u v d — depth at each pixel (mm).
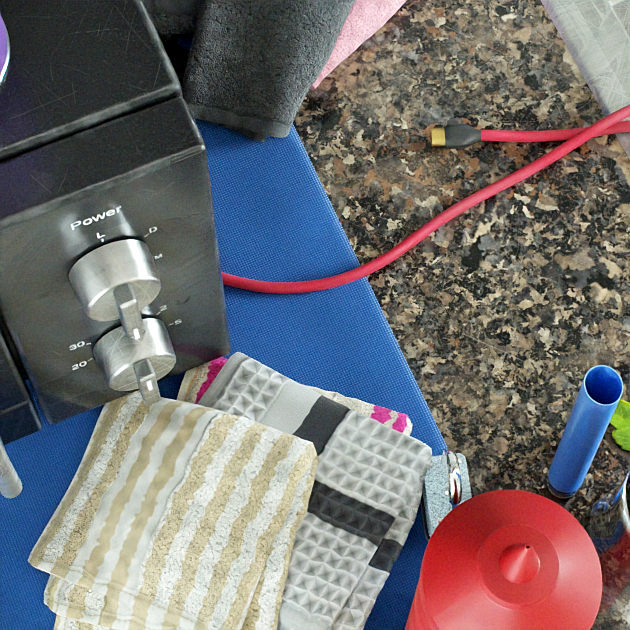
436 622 765
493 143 1068
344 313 1021
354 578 920
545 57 1092
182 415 963
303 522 947
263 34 1041
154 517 935
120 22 792
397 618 951
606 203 1053
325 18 1037
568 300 1028
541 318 1023
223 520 929
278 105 1046
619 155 1065
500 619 752
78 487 970
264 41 1042
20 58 785
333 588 921
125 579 932
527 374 1010
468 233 1045
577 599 761
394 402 1000
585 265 1037
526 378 1009
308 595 927
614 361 1013
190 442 950
